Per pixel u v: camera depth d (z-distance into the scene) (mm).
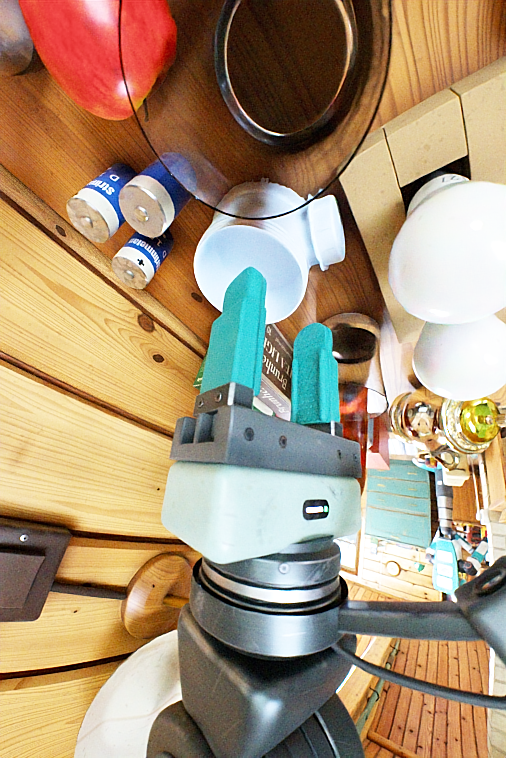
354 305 231
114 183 152
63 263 230
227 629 69
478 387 127
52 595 196
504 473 1041
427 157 105
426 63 87
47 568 181
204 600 77
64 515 215
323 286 221
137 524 272
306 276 159
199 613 77
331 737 72
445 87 92
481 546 1999
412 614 63
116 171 155
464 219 73
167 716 72
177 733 65
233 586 76
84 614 215
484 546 1986
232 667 65
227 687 62
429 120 92
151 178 129
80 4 58
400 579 2869
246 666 65
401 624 63
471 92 78
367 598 2798
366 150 110
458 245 75
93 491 239
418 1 70
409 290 97
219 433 77
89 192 140
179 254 228
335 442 114
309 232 143
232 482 70
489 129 87
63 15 59
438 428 246
